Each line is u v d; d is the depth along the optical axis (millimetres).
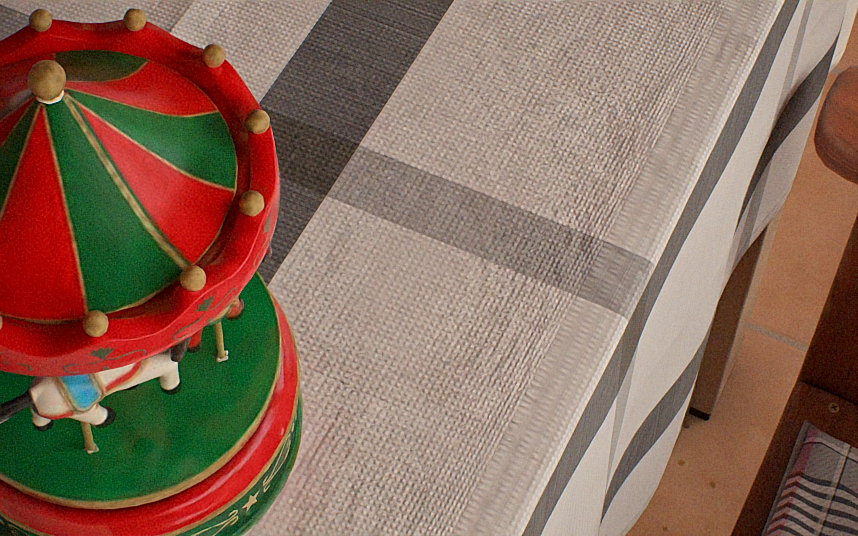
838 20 870
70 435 485
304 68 637
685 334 740
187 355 501
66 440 484
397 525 532
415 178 608
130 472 479
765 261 1347
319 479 540
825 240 1569
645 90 633
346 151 615
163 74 454
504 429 551
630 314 580
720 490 1422
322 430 551
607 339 572
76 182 412
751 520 934
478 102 628
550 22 652
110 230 416
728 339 1353
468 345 569
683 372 768
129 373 454
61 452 482
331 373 562
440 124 622
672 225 600
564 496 602
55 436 485
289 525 531
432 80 634
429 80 634
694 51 644
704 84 635
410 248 591
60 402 447
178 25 648
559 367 565
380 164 612
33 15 455
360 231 595
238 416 490
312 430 551
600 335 572
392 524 532
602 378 577
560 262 588
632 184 608
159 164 426
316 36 646
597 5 657
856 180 822
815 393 980
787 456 957
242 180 438
